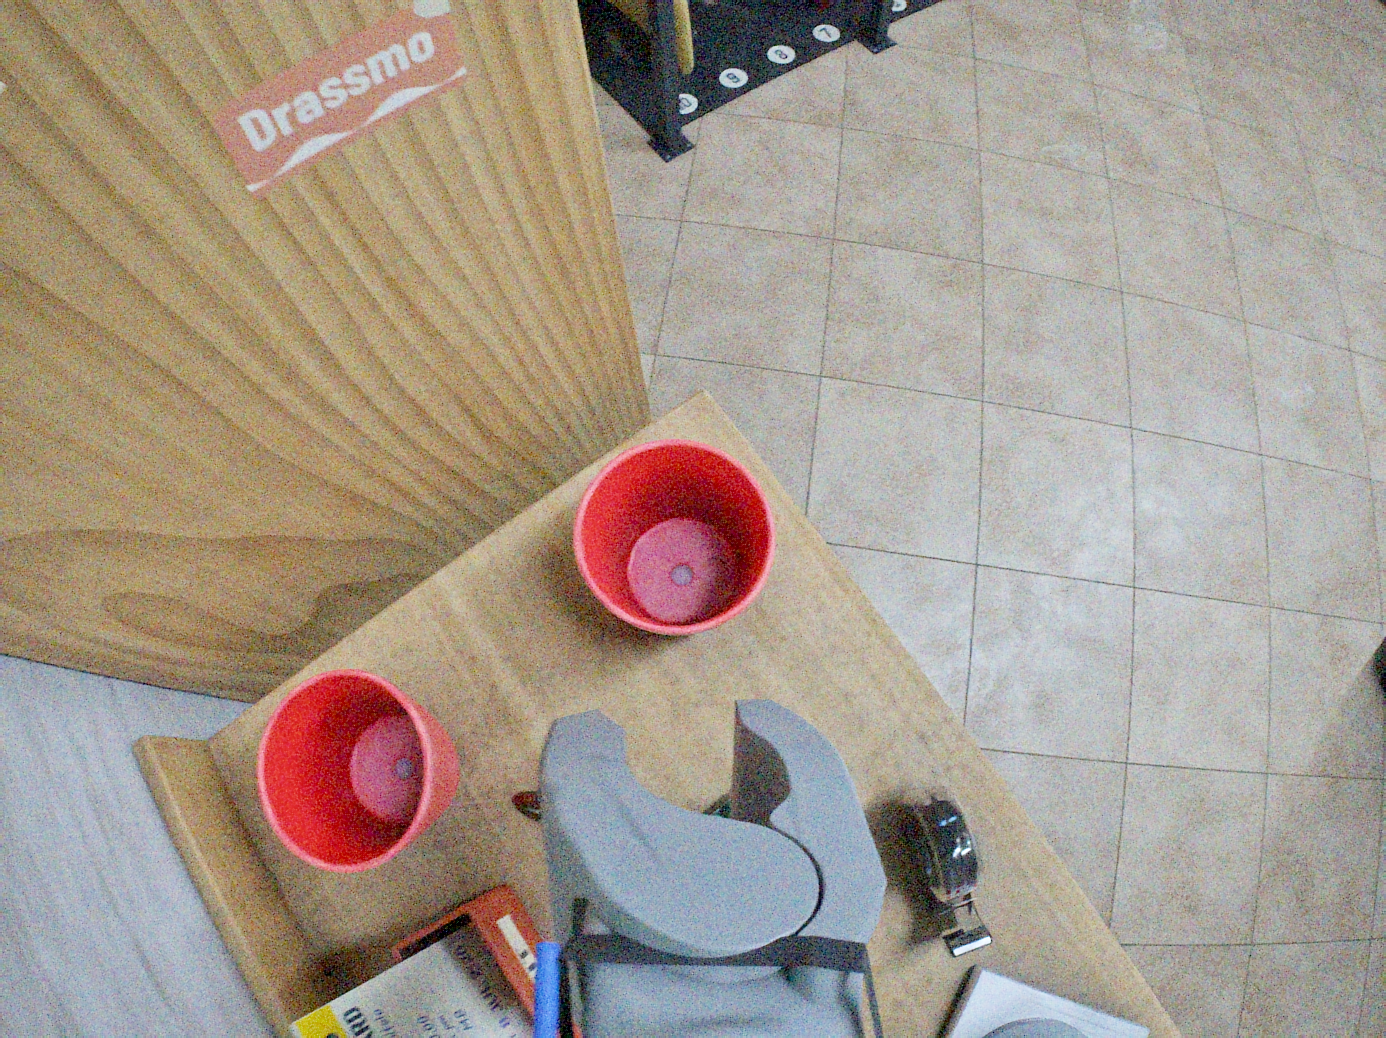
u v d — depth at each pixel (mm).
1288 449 1453
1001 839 460
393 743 485
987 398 1510
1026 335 1546
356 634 514
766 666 497
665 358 1560
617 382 583
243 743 496
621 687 498
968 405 1507
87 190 212
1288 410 1478
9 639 349
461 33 262
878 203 1648
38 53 165
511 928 416
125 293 255
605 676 500
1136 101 1729
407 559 601
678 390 1540
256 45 214
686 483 477
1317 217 1622
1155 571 1398
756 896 162
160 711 487
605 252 440
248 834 474
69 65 175
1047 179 1658
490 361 459
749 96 1750
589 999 154
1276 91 1749
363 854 401
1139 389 1503
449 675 504
